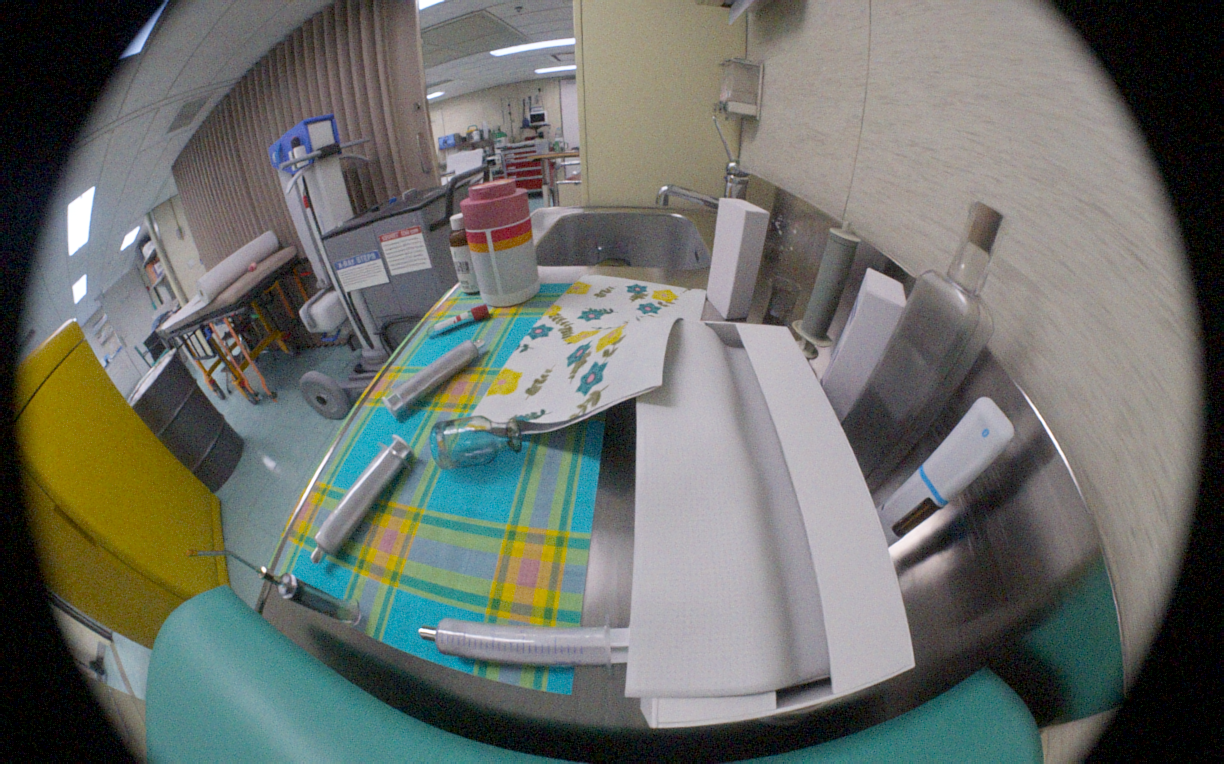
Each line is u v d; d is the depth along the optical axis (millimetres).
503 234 331
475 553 185
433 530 194
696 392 188
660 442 166
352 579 162
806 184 367
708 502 141
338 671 116
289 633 123
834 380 207
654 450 161
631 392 190
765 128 466
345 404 1284
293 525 182
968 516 125
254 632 78
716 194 729
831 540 125
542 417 235
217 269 824
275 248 1191
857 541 122
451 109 3801
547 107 3887
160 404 594
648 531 136
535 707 122
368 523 193
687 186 725
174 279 1315
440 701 118
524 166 4210
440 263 971
